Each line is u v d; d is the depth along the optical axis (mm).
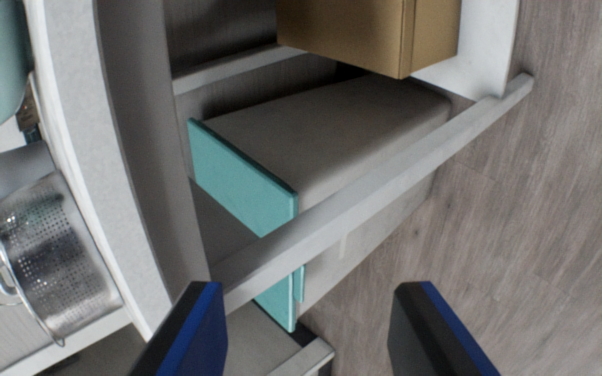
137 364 54
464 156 1046
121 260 204
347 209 425
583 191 795
